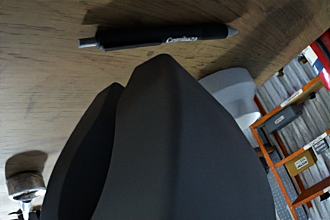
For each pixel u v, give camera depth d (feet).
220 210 0.235
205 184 0.228
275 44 0.953
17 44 0.447
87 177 0.331
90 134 0.344
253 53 0.945
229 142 0.318
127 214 0.204
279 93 7.829
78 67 0.605
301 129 7.327
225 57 0.882
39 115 0.703
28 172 1.006
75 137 0.361
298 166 6.289
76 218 0.292
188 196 0.204
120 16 0.519
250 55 0.950
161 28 0.575
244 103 0.971
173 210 0.186
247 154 0.360
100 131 0.355
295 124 7.449
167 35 0.581
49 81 0.597
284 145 7.669
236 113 0.942
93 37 0.513
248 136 8.640
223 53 0.850
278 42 0.948
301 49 1.123
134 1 0.497
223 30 0.661
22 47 0.461
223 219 0.235
